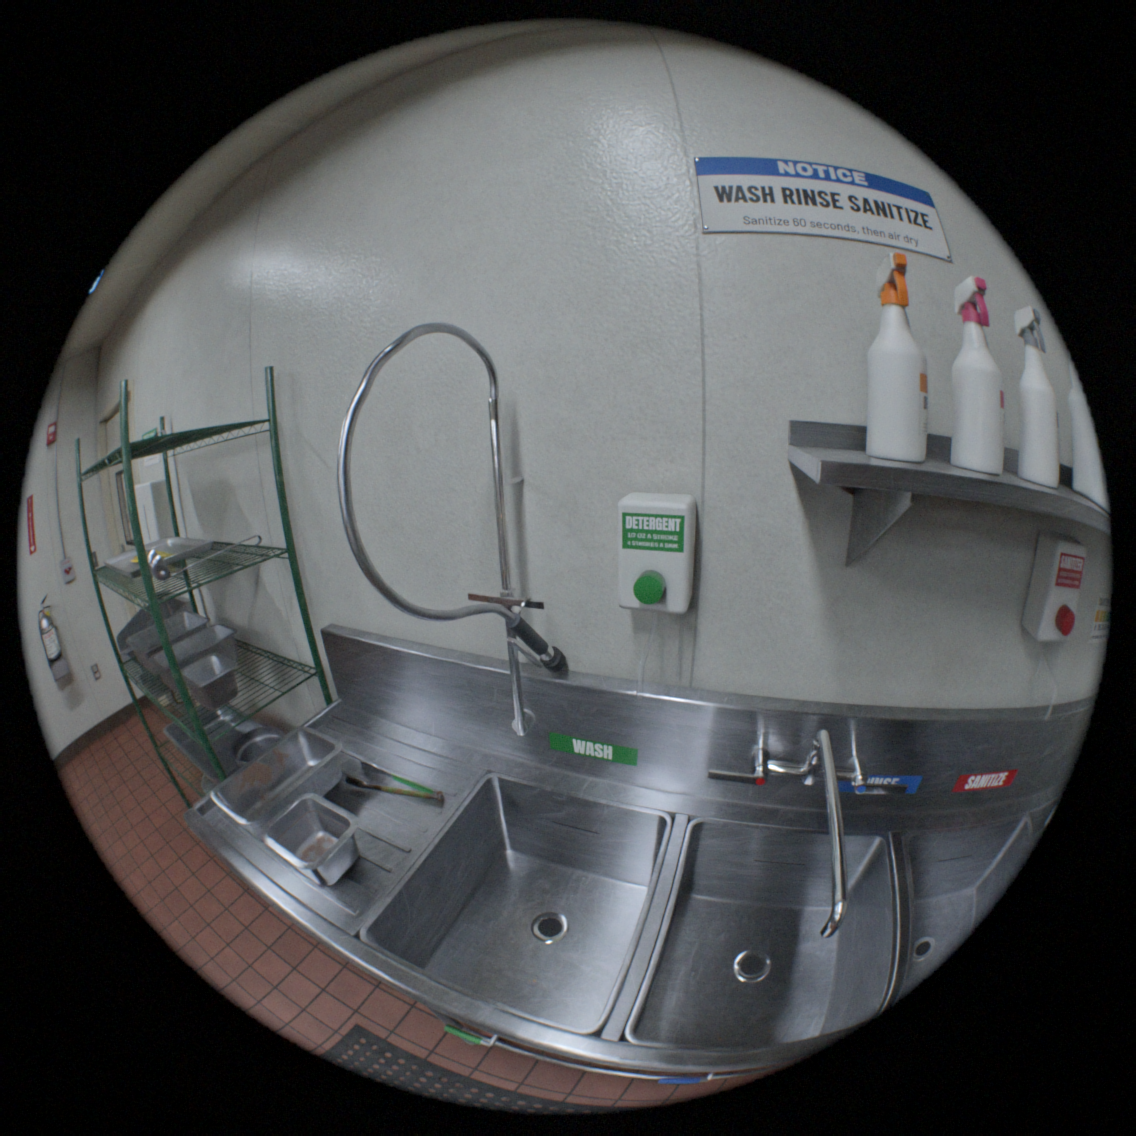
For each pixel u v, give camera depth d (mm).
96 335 1446
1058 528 493
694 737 847
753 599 778
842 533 686
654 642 874
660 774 904
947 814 668
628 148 591
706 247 619
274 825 687
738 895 860
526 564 924
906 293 375
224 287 1030
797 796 803
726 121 507
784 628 771
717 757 842
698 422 722
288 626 1325
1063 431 432
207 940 931
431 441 917
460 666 1008
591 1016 617
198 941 890
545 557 903
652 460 770
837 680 759
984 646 623
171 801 1657
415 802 904
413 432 926
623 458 787
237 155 705
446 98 635
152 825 1435
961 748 639
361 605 1148
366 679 1159
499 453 766
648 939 580
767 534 736
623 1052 362
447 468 923
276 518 1190
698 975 689
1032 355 326
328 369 962
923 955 492
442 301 810
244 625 1456
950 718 646
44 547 1508
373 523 1044
